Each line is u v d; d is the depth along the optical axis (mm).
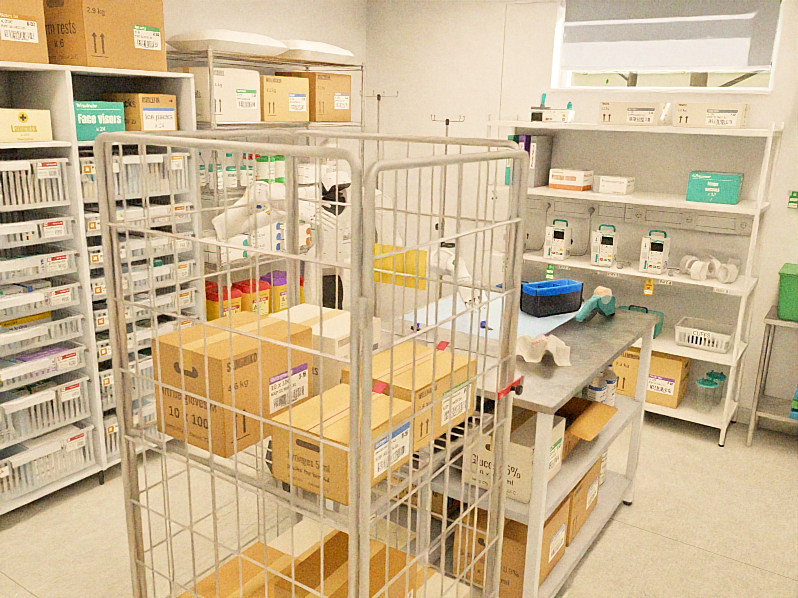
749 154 4053
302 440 1578
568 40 4545
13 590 2716
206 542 3043
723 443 4041
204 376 1717
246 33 3807
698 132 3772
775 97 3924
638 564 2971
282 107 4076
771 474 3749
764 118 3974
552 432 2487
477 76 4884
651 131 3903
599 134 4502
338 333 2014
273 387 1841
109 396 3515
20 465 3211
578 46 4518
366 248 1301
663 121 4036
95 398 3336
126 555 2942
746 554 3058
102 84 3576
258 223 3046
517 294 1911
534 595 2381
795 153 3926
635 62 4347
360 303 1319
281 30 4585
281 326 1932
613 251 4269
